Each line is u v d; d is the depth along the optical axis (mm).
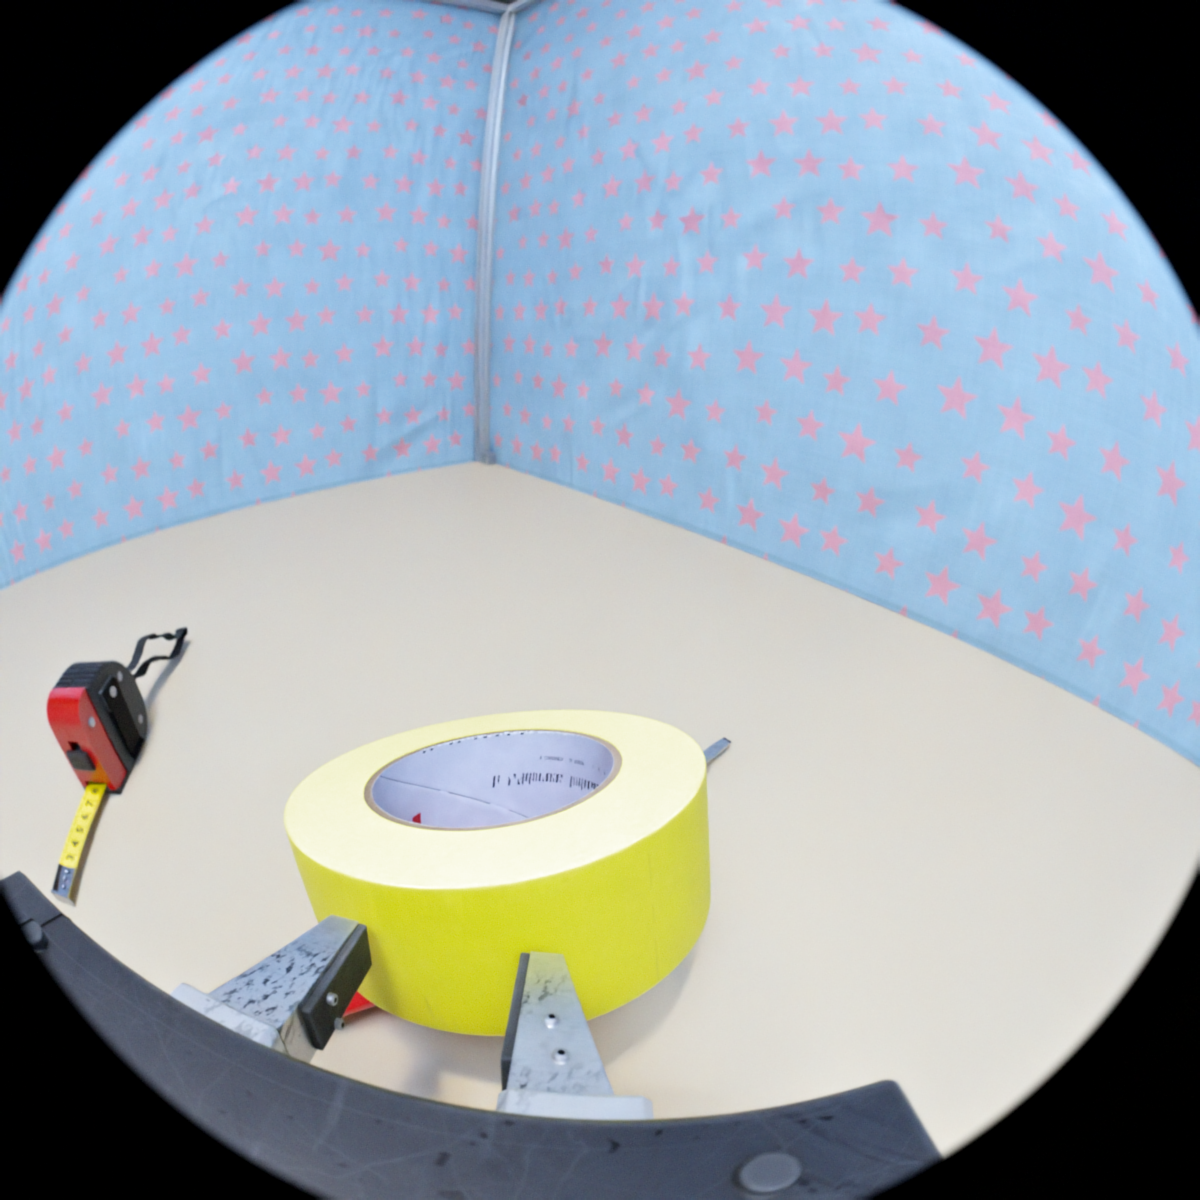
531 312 671
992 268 270
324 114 428
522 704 297
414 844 110
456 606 398
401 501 637
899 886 185
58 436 376
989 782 236
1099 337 220
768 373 455
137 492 491
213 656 310
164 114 246
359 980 82
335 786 146
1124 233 149
